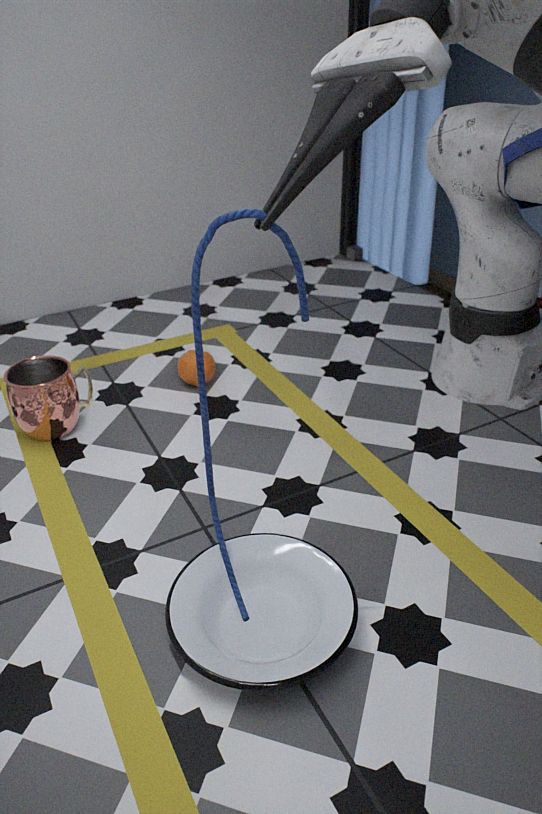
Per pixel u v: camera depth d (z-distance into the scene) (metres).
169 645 0.583
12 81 1.018
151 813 0.461
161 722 0.520
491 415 0.890
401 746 0.498
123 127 1.129
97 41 1.047
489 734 0.504
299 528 0.708
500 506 0.730
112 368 1.038
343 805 0.462
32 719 0.525
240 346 1.092
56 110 1.067
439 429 0.864
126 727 0.517
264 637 0.585
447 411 0.901
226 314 1.207
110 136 1.126
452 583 0.635
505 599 0.616
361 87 0.448
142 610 0.617
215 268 1.349
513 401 0.900
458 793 0.467
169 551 0.684
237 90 1.191
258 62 1.185
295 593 0.624
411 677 0.548
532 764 0.483
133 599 0.629
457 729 0.508
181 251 1.294
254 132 1.246
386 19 0.459
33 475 0.803
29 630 0.601
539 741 0.498
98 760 0.495
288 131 1.278
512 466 0.791
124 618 0.610
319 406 0.922
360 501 0.744
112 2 1.030
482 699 0.529
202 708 0.529
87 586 0.645
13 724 0.522
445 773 0.479
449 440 0.842
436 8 0.448
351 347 1.077
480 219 0.814
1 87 1.015
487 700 0.528
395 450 0.826
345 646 0.540
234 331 1.142
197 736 0.509
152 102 1.132
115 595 0.634
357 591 0.630
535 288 0.848
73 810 0.464
